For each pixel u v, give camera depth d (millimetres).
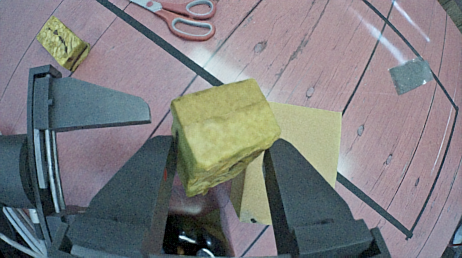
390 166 351
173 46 339
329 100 352
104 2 338
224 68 342
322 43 362
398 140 358
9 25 314
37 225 115
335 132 232
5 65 305
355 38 371
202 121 117
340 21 372
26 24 319
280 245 100
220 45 346
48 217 108
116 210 92
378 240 81
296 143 227
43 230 109
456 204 361
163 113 328
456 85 395
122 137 318
